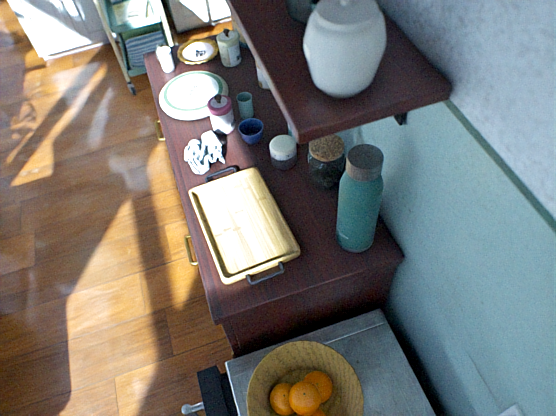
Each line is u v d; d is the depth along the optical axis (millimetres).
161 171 2197
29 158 2330
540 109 441
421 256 818
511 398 660
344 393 892
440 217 705
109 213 2071
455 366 819
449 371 853
